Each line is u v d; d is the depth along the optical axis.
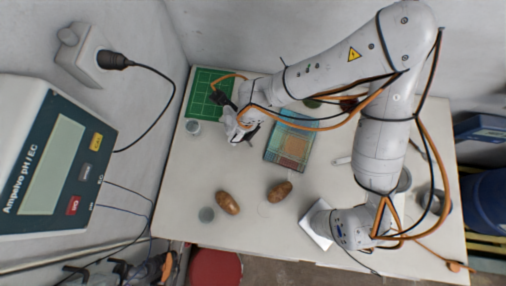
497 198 1.306
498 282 1.571
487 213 1.371
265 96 0.548
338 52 0.364
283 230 0.843
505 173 1.327
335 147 0.938
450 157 0.935
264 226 0.845
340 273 1.569
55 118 0.333
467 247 1.539
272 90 0.478
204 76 1.019
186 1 0.732
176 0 0.734
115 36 0.543
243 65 1.005
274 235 0.837
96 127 0.417
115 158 0.609
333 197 0.880
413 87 0.391
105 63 0.432
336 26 0.740
